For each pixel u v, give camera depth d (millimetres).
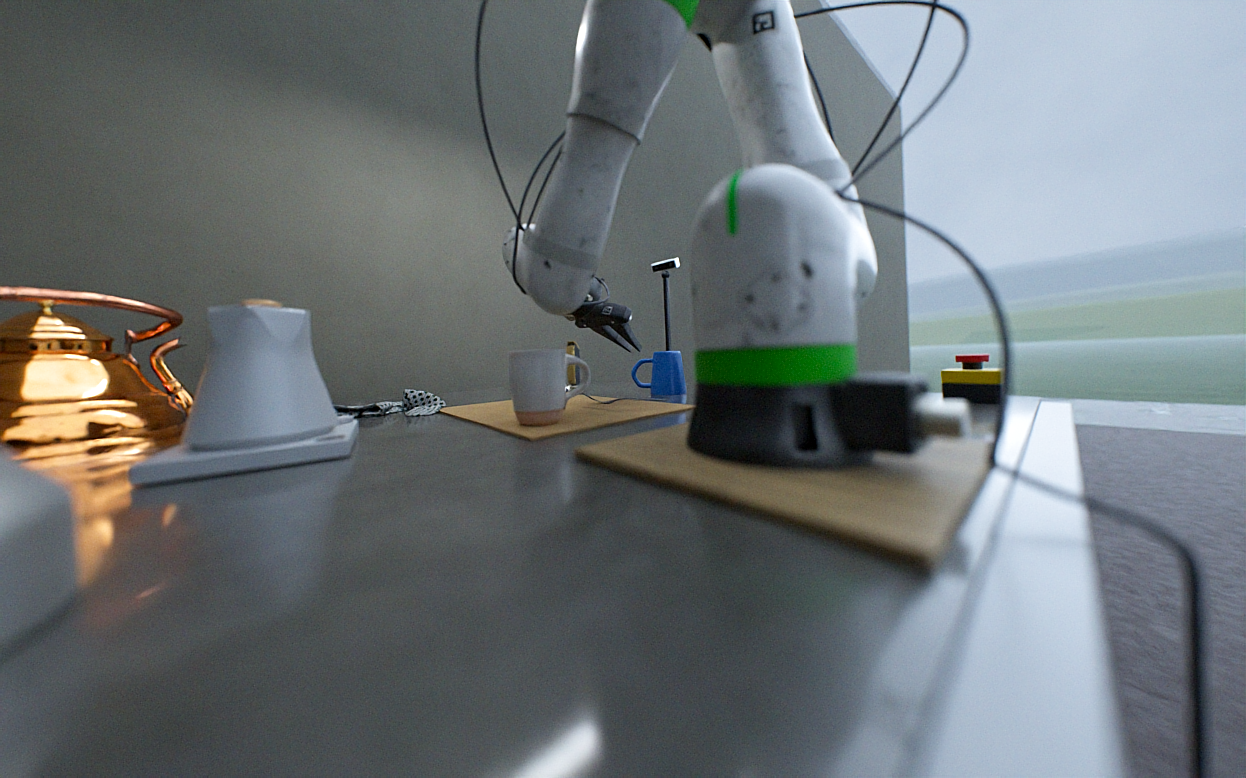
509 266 623
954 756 94
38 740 105
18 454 420
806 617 140
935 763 92
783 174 291
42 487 163
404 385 1290
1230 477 2431
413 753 97
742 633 133
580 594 159
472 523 234
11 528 142
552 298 523
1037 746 95
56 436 442
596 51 415
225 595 169
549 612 149
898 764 90
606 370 1844
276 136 1094
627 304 1938
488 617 147
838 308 287
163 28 961
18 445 422
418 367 1318
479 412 713
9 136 819
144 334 572
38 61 844
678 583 164
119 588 179
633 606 150
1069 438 381
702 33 534
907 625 134
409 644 135
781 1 476
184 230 977
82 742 104
